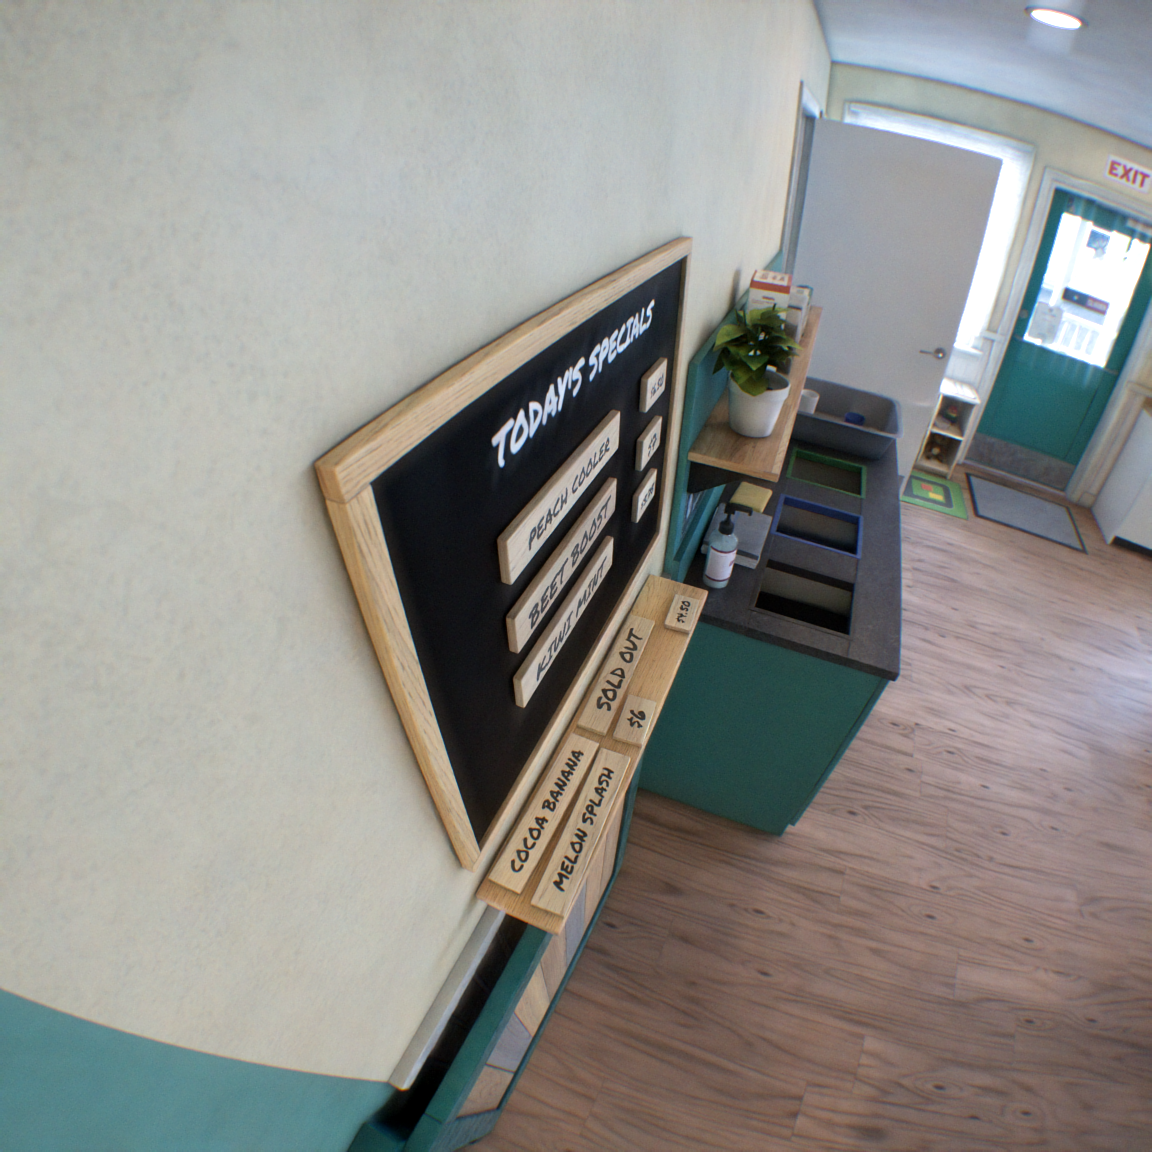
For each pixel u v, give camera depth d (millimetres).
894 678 1216
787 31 1070
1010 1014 1316
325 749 351
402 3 200
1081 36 883
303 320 238
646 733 898
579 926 1259
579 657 825
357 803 402
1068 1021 1252
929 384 2714
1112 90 1229
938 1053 1277
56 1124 170
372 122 223
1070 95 1564
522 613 542
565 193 413
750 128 954
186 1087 267
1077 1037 1206
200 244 176
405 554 360
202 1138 283
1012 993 1364
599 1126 1229
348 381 280
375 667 381
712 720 1597
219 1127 301
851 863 1764
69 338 145
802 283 2688
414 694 405
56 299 135
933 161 2008
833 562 1478
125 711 207
